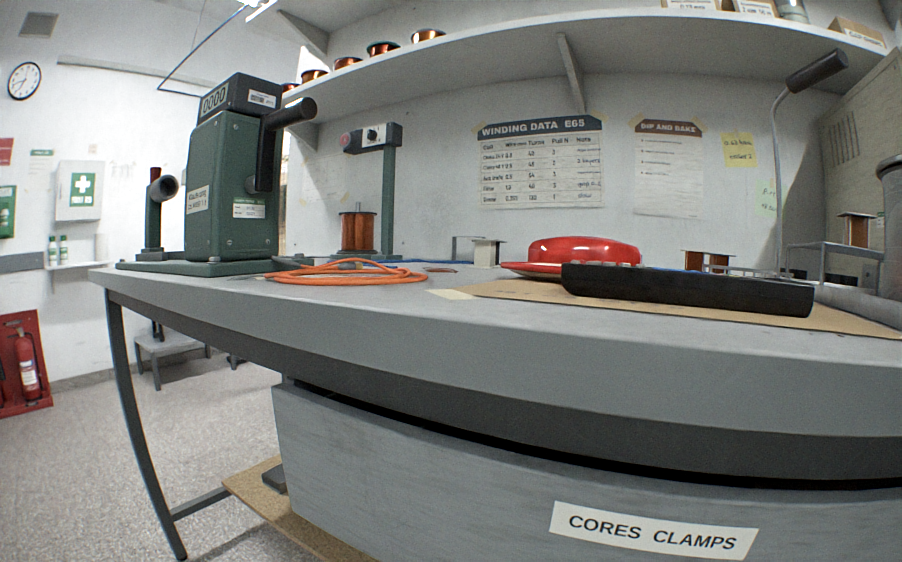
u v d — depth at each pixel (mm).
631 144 691
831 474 110
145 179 2165
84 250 1791
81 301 1803
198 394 2061
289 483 281
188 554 813
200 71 2347
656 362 116
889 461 89
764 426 97
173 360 2544
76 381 1751
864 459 99
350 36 1001
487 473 186
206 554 840
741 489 133
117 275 424
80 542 638
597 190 739
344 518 251
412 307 174
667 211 675
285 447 273
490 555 192
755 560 118
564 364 132
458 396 209
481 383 149
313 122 1070
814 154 490
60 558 522
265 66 2928
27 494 676
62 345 1662
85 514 773
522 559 182
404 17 901
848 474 104
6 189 1108
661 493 145
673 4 436
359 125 1017
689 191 647
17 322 1299
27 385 1268
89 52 1393
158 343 2100
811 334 119
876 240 310
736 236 612
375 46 779
